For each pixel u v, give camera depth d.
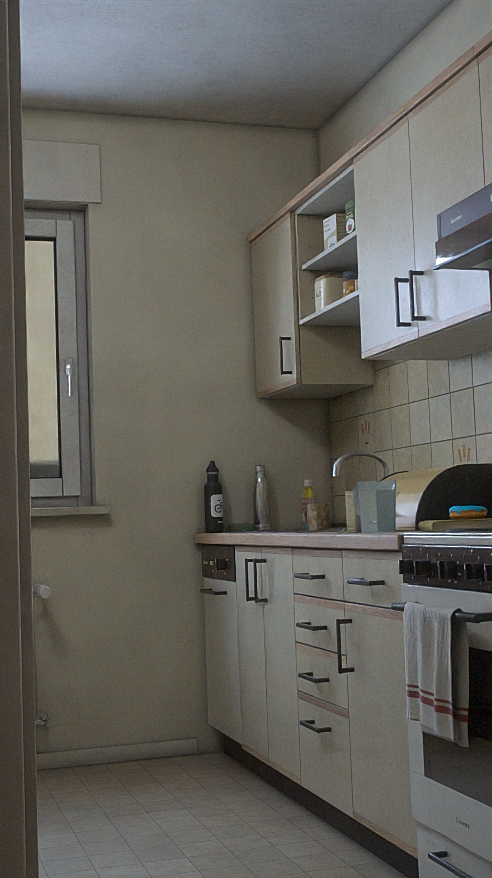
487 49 2.722
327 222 3.995
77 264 4.433
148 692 4.280
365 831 3.004
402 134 3.184
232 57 3.916
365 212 3.441
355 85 4.213
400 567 2.525
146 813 3.455
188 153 4.508
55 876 2.866
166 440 4.382
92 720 4.206
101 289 4.352
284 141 4.641
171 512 4.365
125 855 3.026
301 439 4.556
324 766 3.125
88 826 3.330
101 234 4.370
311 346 4.084
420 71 3.770
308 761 3.248
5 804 0.697
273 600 3.533
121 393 4.343
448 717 2.245
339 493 4.494
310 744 3.230
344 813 3.145
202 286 4.480
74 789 3.804
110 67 3.964
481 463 3.398
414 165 3.113
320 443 4.580
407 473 3.386
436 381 3.674
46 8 3.495
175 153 4.491
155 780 3.893
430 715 2.318
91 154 4.375
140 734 4.257
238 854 2.997
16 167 0.760
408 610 2.412
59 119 4.357
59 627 4.197
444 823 2.391
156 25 3.642
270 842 3.097
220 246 4.517
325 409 4.599
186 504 4.386
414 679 2.394
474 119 2.788
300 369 4.069
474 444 3.437
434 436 3.693
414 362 3.828
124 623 4.273
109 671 4.241
